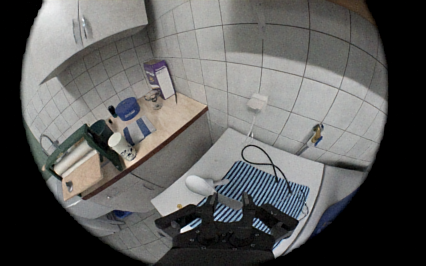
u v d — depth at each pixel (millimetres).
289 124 337
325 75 176
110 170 290
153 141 472
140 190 404
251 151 408
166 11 490
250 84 396
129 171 331
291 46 227
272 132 418
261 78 351
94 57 486
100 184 198
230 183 301
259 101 345
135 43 720
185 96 799
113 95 683
